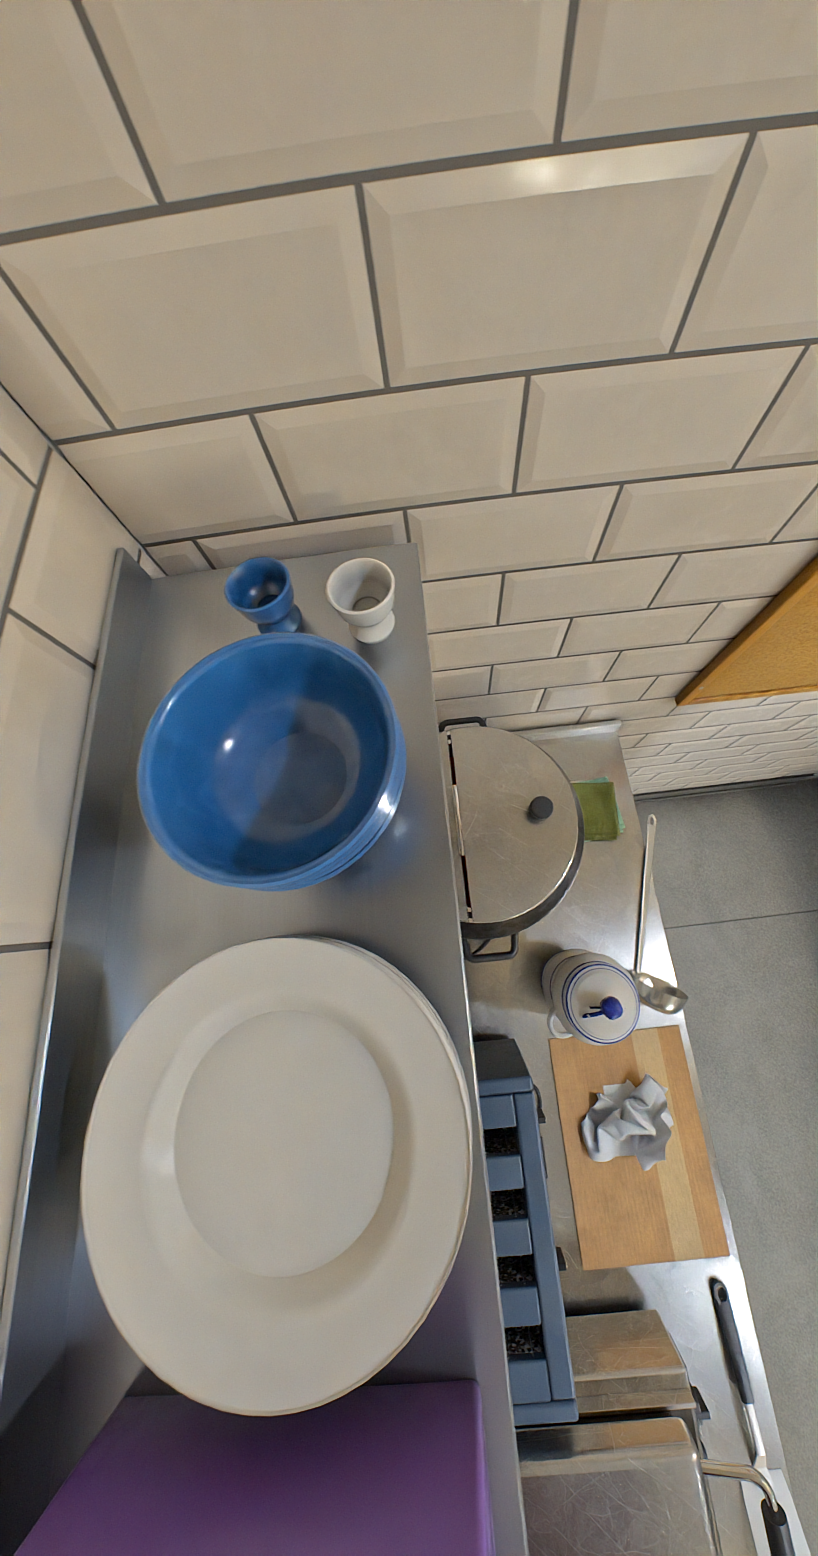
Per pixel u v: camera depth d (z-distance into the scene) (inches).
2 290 9.51
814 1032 60.23
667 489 16.33
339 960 10.20
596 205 9.17
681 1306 26.69
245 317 10.43
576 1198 28.68
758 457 15.31
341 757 12.10
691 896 66.95
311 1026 10.27
